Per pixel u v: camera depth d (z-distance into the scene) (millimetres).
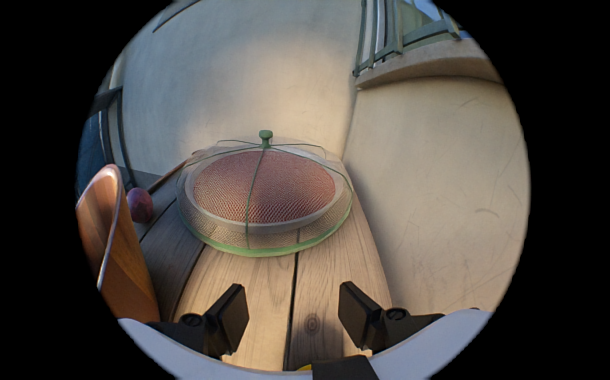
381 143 286
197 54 326
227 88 462
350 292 61
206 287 119
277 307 122
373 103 324
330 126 554
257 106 517
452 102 80
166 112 484
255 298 127
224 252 170
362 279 163
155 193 224
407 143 193
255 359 59
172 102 458
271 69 425
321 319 114
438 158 124
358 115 446
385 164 266
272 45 358
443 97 93
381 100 277
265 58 394
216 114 529
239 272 151
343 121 537
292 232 226
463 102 61
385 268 199
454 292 53
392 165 239
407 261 152
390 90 230
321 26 294
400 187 209
